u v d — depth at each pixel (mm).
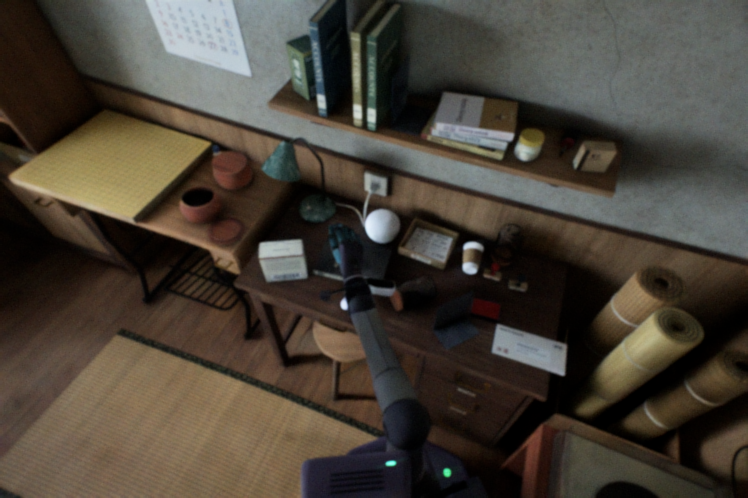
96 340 2041
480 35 1055
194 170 1631
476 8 1018
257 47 1315
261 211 1519
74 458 1748
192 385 1915
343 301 1341
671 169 1137
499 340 1304
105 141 1660
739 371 1070
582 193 1274
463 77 1143
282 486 1691
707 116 1022
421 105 1207
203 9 1290
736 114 1002
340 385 1928
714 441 1357
